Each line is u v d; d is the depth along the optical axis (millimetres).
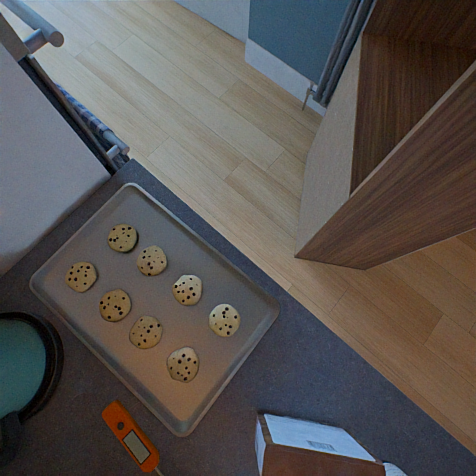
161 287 539
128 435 459
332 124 1097
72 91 1770
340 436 422
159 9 1963
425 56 887
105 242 563
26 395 441
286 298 536
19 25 1916
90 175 557
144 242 563
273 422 434
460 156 523
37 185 477
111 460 463
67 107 432
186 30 1912
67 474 458
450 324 1397
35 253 558
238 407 485
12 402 420
